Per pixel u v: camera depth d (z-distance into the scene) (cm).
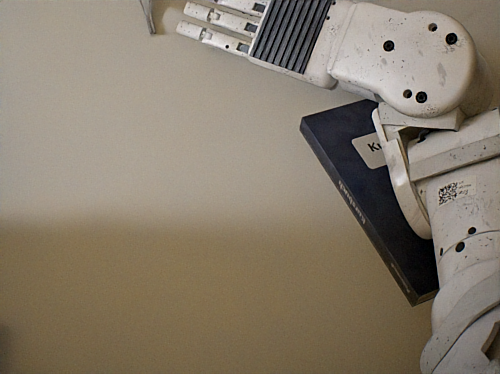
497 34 85.0
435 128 60.5
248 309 58.6
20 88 73.2
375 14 59.0
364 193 65.2
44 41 78.1
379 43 58.3
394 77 57.1
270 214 65.2
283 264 61.7
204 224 63.9
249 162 69.1
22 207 63.5
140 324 56.9
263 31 68.6
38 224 62.5
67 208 63.9
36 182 65.5
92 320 56.8
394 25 58.0
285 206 65.9
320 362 55.7
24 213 63.1
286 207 65.8
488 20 86.6
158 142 69.9
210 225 63.9
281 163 69.3
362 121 71.1
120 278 59.6
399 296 60.3
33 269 59.4
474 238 48.7
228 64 77.8
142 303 58.2
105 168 67.2
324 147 68.5
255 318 58.1
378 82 57.7
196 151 69.5
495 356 41.3
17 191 64.6
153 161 68.3
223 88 75.4
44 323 56.2
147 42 79.2
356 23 59.7
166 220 63.9
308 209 65.9
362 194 65.1
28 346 54.7
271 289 60.0
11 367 53.3
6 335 55.1
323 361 55.8
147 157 68.5
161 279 59.9
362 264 62.2
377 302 59.8
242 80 76.4
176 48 78.9
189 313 57.9
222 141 70.6
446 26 55.8
